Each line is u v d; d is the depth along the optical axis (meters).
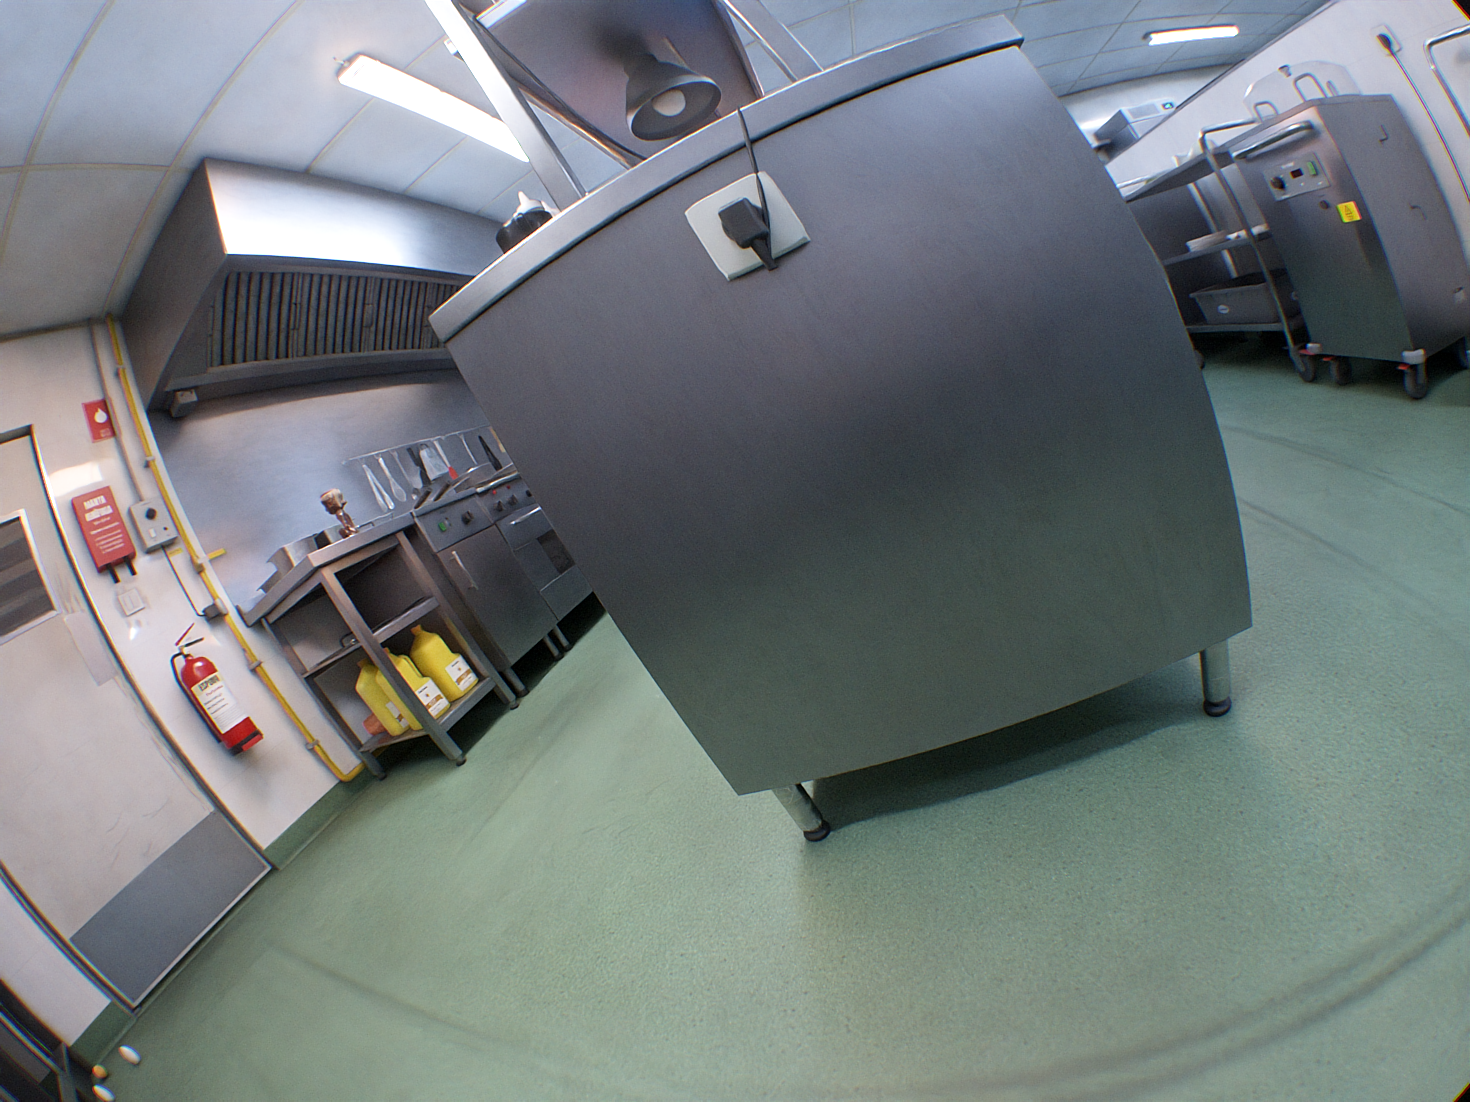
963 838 0.608
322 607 2.065
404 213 2.001
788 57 0.382
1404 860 0.183
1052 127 0.341
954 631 0.547
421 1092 0.430
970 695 0.570
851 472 0.513
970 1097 0.279
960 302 0.432
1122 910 0.388
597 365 0.528
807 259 0.448
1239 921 0.286
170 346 1.311
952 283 0.427
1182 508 0.441
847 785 0.826
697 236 0.460
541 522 2.596
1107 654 0.515
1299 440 0.912
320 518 2.211
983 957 0.430
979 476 0.485
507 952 0.725
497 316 0.530
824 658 0.592
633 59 0.654
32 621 0.896
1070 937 0.396
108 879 0.800
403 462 2.820
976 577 0.521
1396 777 0.257
